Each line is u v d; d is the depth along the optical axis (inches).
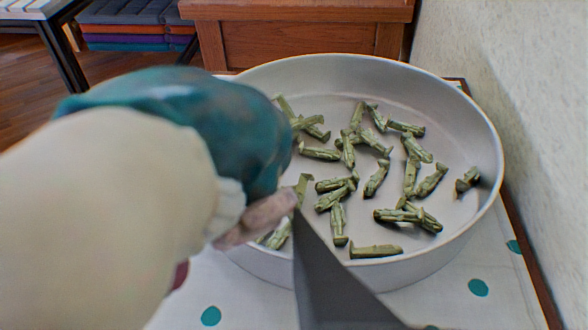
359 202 12.86
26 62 90.48
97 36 90.86
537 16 12.10
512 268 11.00
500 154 11.54
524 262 11.13
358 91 17.29
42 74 86.27
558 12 10.93
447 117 15.00
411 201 12.83
